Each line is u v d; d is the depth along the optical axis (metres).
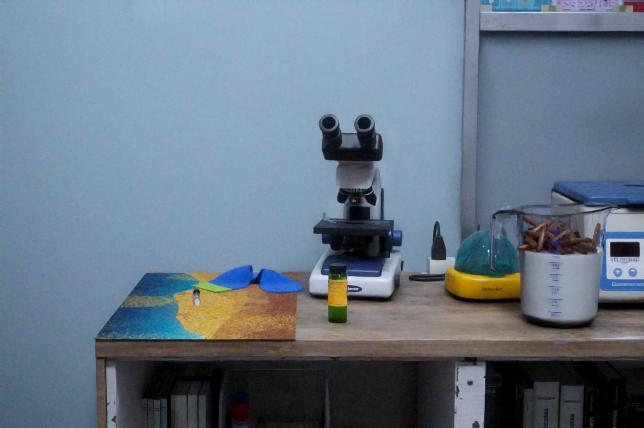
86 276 2.305
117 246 2.298
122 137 2.267
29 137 2.264
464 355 1.717
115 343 1.706
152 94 2.256
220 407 2.001
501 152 2.284
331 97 2.263
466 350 1.716
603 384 2.028
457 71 2.260
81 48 2.241
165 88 2.255
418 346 1.714
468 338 1.721
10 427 2.347
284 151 2.276
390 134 2.275
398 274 2.113
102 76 2.250
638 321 1.844
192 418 2.003
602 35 2.255
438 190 2.293
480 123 2.275
